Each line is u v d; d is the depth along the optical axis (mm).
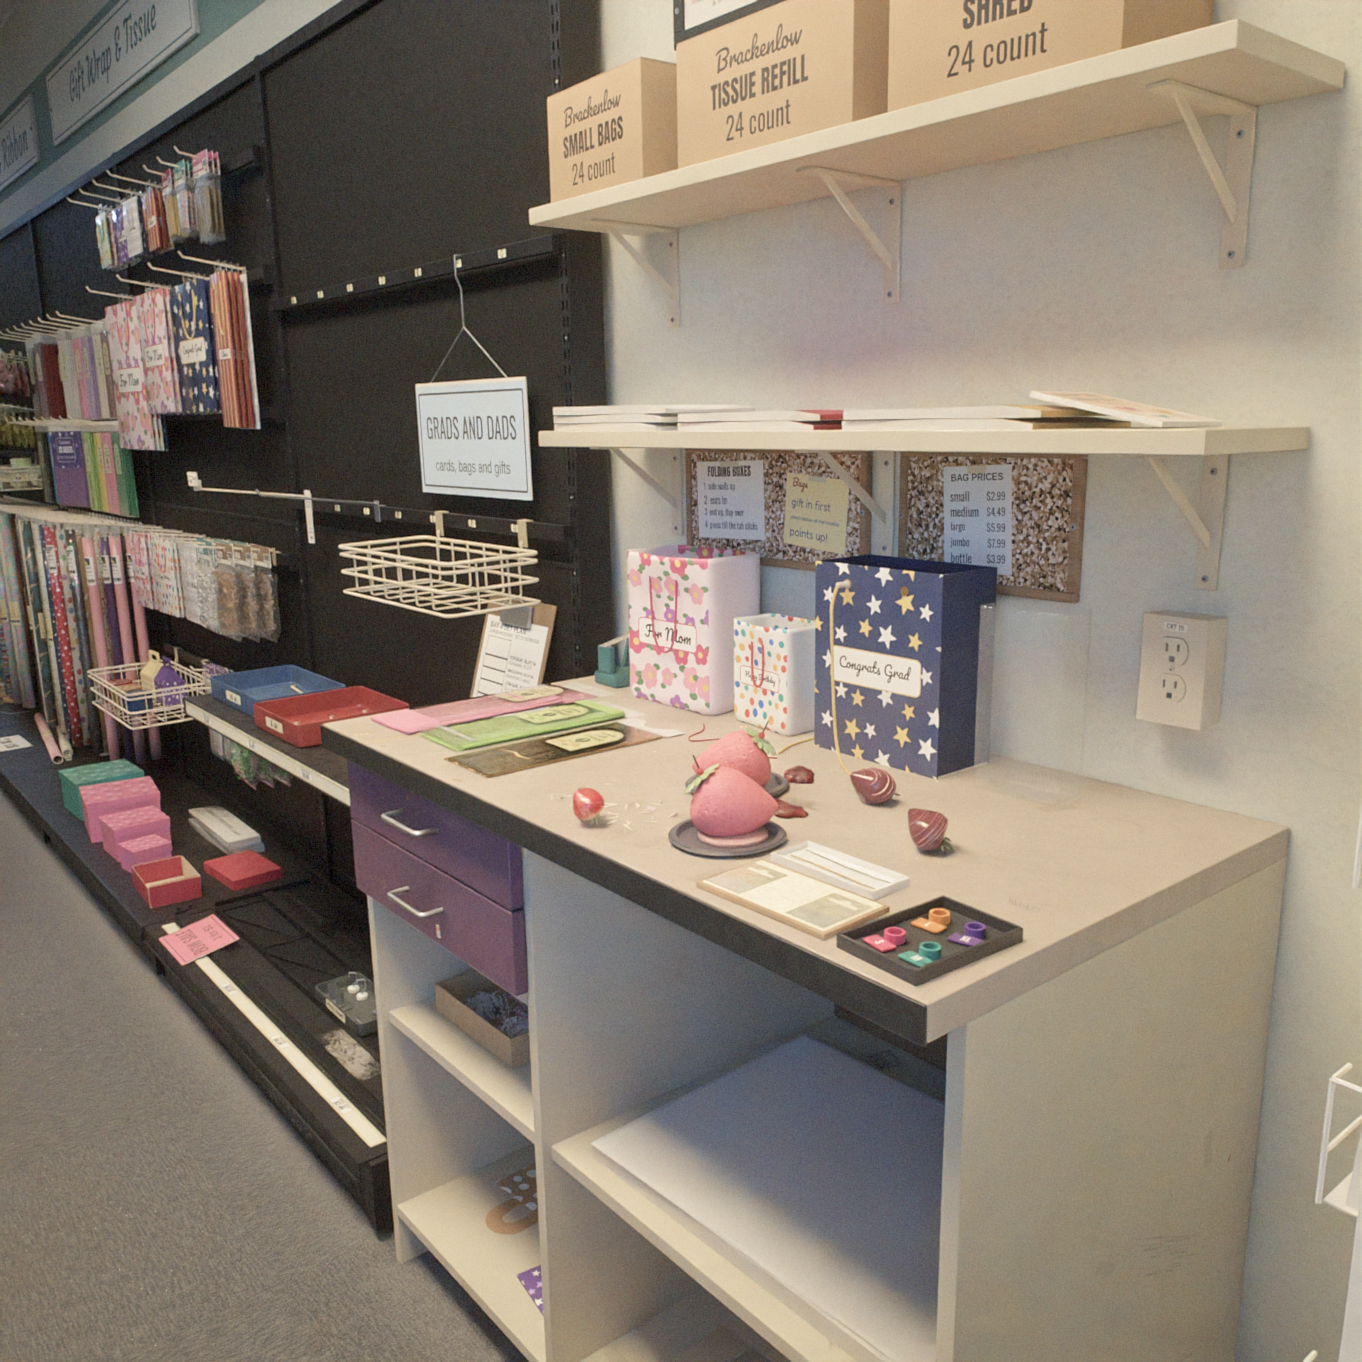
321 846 3144
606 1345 1580
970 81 1150
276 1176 2120
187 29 3184
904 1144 1414
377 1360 1700
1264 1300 1311
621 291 1925
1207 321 1196
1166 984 1088
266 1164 2155
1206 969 1136
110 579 3917
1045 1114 986
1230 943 1161
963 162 1356
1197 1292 1248
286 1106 2268
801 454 1651
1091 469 1321
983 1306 972
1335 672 1152
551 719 1641
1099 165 1260
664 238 1823
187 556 3393
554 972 1423
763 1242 1250
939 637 1344
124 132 3767
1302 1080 1240
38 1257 1921
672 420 1614
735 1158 1393
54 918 3253
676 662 1723
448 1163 1921
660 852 1162
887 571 1389
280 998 2464
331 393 2661
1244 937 1180
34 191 4762
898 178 1442
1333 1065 1212
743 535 1768
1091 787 1343
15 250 4826
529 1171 1948
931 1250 1234
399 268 2327
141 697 3407
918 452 1487
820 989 937
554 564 2050
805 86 1314
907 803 1297
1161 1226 1165
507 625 2176
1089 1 1051
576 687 1885
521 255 1933
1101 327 1286
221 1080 2435
